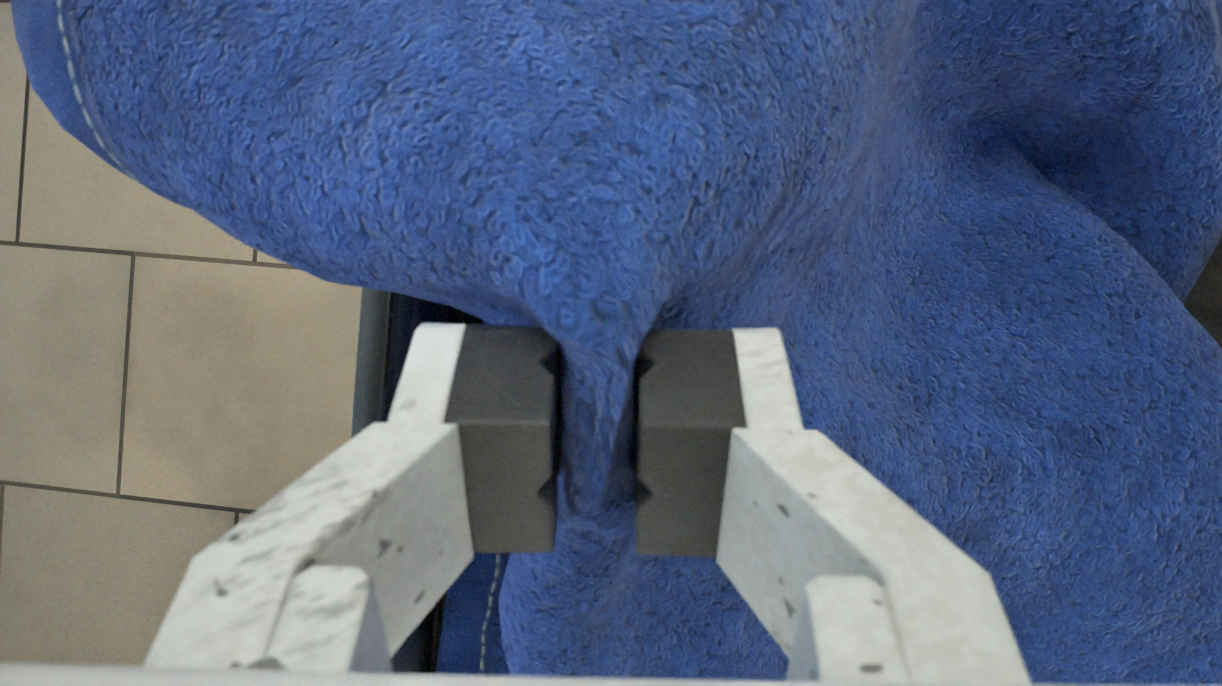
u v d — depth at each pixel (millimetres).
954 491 139
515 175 88
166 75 105
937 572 68
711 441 83
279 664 61
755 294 118
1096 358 148
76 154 1070
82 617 1084
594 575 109
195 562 68
